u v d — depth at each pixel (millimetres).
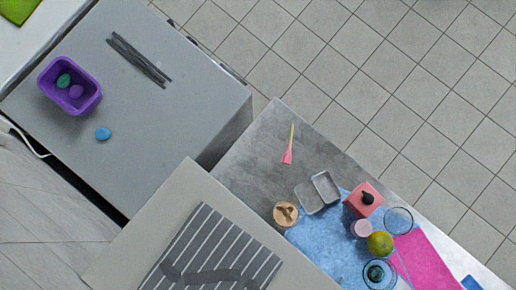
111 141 1876
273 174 1806
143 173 1858
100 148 1872
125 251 1060
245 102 1912
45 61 1922
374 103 2768
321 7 2851
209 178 1082
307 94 2776
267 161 1813
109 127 1884
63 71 1904
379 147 2731
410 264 1753
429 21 2837
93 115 1891
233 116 1906
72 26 1997
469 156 2723
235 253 1047
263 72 2796
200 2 2857
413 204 2685
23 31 1940
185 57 1924
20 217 1124
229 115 1890
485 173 2709
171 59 1923
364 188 1665
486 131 2743
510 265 2639
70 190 1804
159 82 1904
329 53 2811
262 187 1799
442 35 2824
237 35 2828
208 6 2853
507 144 2732
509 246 2653
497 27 2830
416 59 2804
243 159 1815
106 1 1958
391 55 2808
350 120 2754
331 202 1787
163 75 1908
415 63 2801
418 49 2813
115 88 1906
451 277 1740
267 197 1794
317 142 1823
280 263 1044
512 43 2816
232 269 1044
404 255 1756
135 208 1839
